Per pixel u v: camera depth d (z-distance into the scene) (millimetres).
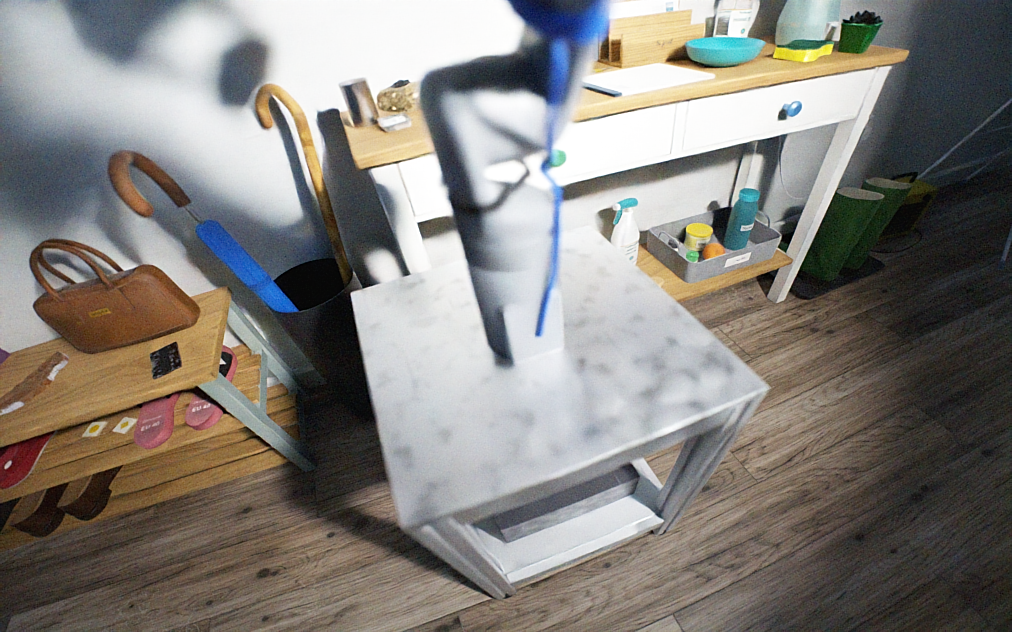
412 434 431
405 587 831
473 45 789
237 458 1029
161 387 715
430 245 1093
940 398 989
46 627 815
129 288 727
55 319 718
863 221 1118
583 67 250
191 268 905
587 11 186
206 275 930
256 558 902
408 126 644
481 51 802
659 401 426
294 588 846
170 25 609
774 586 748
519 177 341
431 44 764
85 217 754
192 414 862
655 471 963
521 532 723
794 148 1281
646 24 788
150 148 718
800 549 789
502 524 684
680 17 796
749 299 1349
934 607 678
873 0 990
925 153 1549
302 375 1233
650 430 402
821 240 1252
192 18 613
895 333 1166
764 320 1272
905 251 1438
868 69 774
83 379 756
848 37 747
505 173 686
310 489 1024
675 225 1262
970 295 1237
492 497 372
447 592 816
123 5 572
